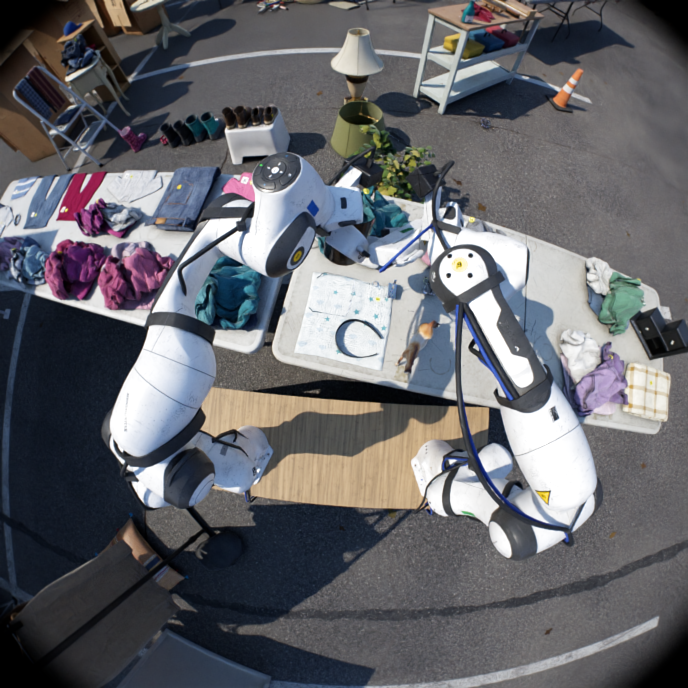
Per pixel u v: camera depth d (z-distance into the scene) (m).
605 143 2.109
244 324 0.976
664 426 1.543
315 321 1.043
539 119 2.111
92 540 1.358
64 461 1.461
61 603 0.520
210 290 0.881
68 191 1.190
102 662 0.468
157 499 0.425
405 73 2.182
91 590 0.650
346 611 1.333
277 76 2.160
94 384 1.578
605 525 1.412
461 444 1.049
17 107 1.394
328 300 1.059
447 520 1.455
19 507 1.356
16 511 1.347
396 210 1.079
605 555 1.363
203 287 0.893
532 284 1.087
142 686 0.800
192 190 1.105
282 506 1.467
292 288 1.069
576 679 1.131
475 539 1.427
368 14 2.504
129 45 2.507
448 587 1.364
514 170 1.943
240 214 0.396
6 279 1.085
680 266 1.834
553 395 0.337
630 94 2.428
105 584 0.717
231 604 1.323
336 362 1.017
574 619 1.265
